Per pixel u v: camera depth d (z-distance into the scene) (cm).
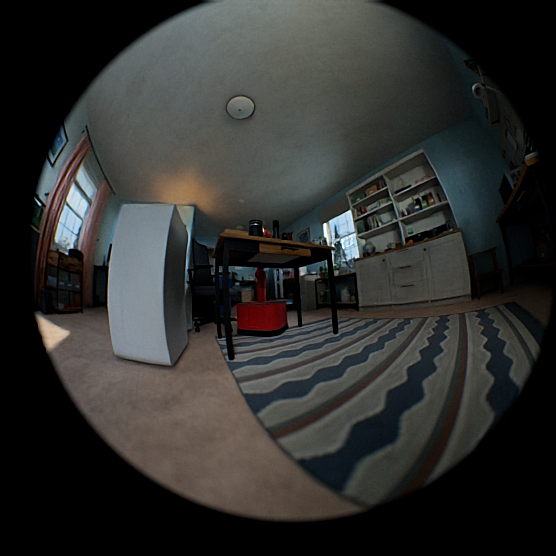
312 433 23.3
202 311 197.7
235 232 95.8
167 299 63.0
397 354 60.1
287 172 265.9
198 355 75.5
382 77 83.0
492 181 75.8
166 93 74.8
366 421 23.9
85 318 54.1
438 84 55.2
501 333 21.7
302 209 406.9
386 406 27.4
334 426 24.9
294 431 24.5
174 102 92.3
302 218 447.4
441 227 148.9
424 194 170.7
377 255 204.9
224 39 38.4
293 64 82.8
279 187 308.7
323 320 189.0
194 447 12.4
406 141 173.4
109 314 38.7
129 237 52.8
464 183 117.8
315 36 46.9
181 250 94.2
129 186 191.0
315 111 146.9
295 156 228.1
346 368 59.9
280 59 75.8
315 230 396.0
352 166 251.0
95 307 111.3
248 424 26.9
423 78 59.6
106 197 142.2
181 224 89.1
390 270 187.1
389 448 11.6
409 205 198.4
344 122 161.4
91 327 47.2
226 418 27.9
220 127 153.7
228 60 66.0
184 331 88.6
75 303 63.1
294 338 121.2
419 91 81.3
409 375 38.9
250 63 76.0
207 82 85.1
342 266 310.2
